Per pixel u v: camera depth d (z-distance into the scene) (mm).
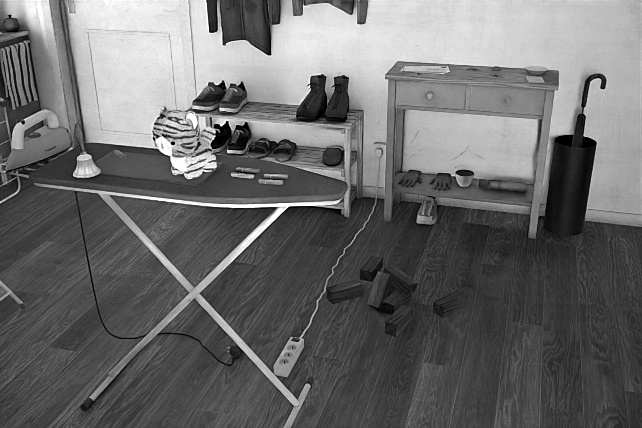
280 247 3643
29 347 2873
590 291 3234
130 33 4346
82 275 3397
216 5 3935
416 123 3959
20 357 2813
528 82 3417
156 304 3159
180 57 4322
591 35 3528
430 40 3757
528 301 3160
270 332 2957
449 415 2491
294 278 3358
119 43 4400
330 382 2659
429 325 2995
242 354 2821
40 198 4231
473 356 2798
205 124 4334
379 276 3103
